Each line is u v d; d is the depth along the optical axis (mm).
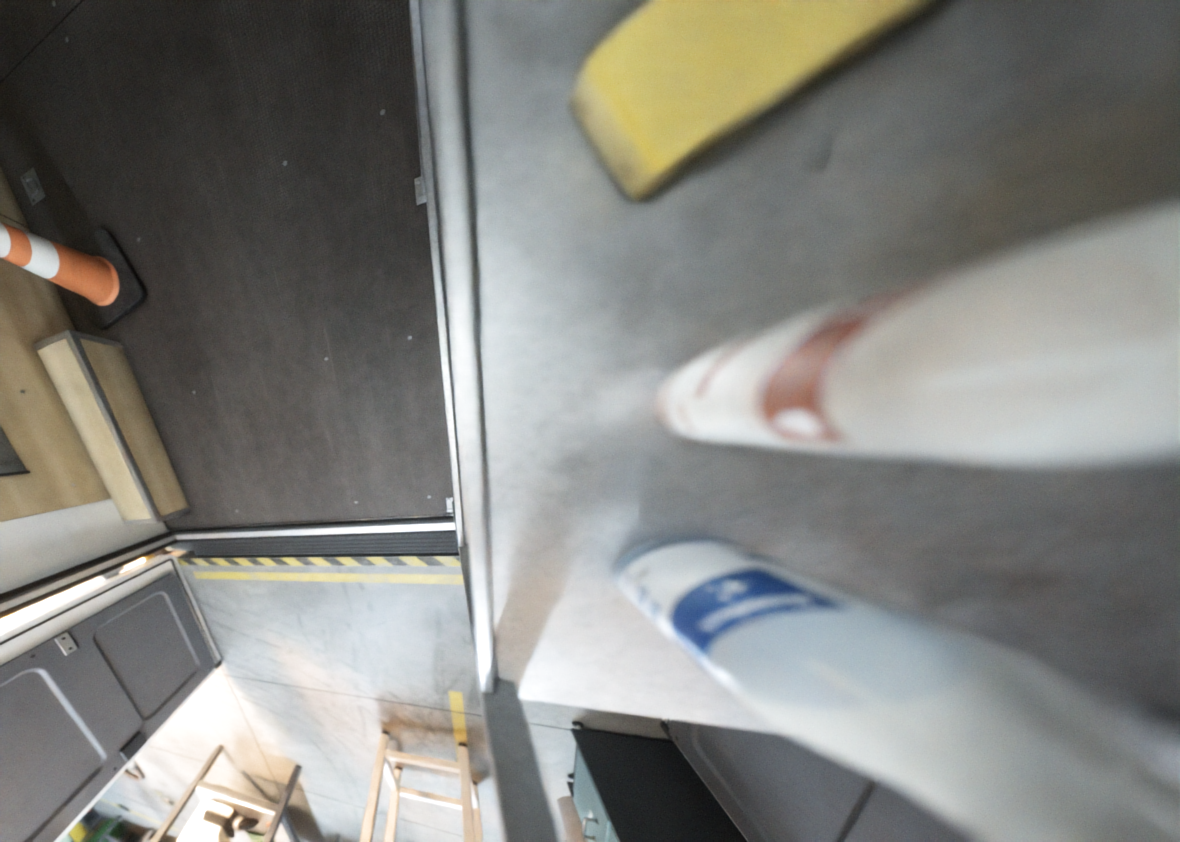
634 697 269
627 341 179
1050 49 114
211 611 1668
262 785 2342
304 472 1156
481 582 248
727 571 163
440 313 495
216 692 1994
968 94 121
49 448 1089
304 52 715
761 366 123
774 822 720
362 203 792
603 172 157
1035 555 165
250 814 1906
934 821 453
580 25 142
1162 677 169
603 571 234
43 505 1058
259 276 934
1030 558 166
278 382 1048
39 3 828
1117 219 122
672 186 152
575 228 167
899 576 185
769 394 119
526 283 182
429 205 448
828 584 142
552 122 155
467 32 152
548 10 142
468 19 150
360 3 660
